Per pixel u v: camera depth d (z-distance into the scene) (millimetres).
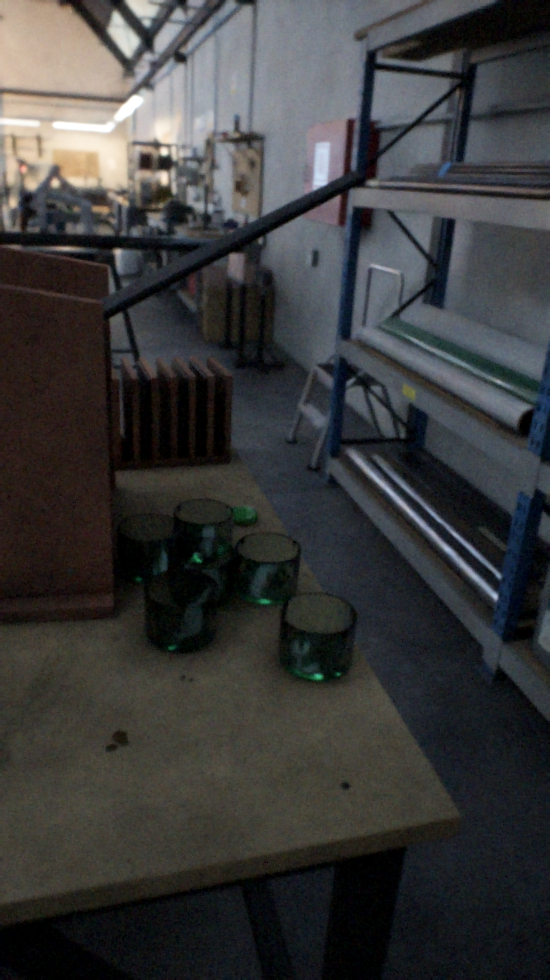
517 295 3106
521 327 3092
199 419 1352
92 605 872
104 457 832
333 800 639
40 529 850
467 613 2433
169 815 613
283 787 650
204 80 9534
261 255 7187
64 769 654
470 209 2277
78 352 780
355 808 632
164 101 13305
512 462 2133
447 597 2562
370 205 3024
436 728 2086
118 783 642
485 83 3245
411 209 2667
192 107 10507
